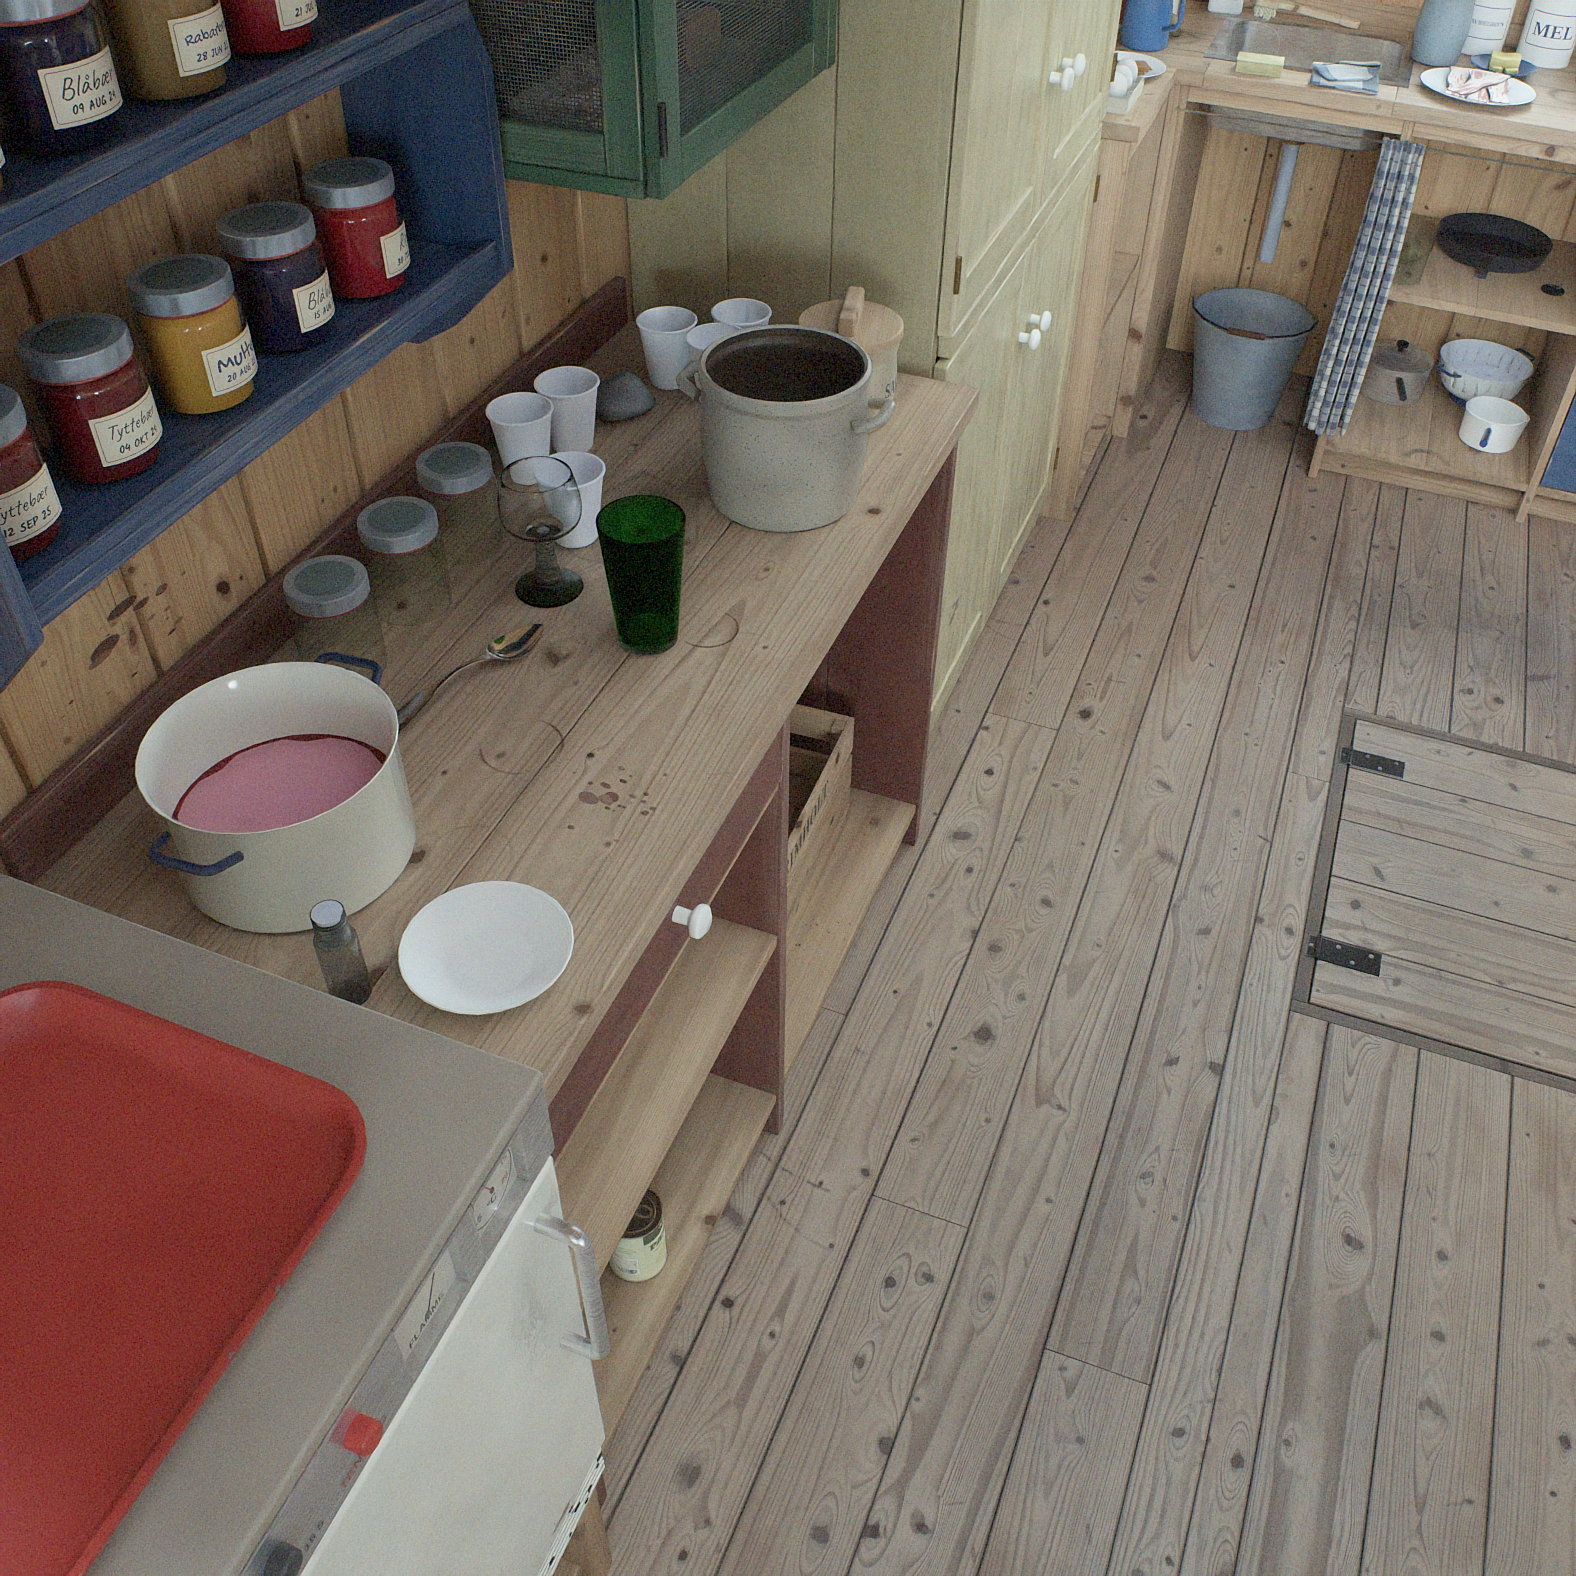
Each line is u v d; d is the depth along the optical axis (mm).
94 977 1000
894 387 1839
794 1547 1675
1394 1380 1826
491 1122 920
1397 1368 1838
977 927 2386
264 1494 747
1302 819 2580
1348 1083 2165
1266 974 2319
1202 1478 1736
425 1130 915
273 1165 891
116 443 1090
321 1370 798
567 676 1488
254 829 1246
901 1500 1716
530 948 1218
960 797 2611
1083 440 3132
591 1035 1193
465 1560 1054
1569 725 2781
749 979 1739
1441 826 2572
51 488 1035
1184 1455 1757
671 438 1839
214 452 1130
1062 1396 1812
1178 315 3843
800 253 1958
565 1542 1317
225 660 1435
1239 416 3565
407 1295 839
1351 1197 2023
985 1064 2186
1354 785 2647
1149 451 3508
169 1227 858
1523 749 2727
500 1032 1159
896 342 1783
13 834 1225
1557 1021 2253
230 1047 925
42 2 920
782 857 1699
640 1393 1809
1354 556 3193
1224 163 3549
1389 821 2579
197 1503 743
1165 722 2770
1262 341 3385
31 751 1248
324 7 1257
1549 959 2346
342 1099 898
